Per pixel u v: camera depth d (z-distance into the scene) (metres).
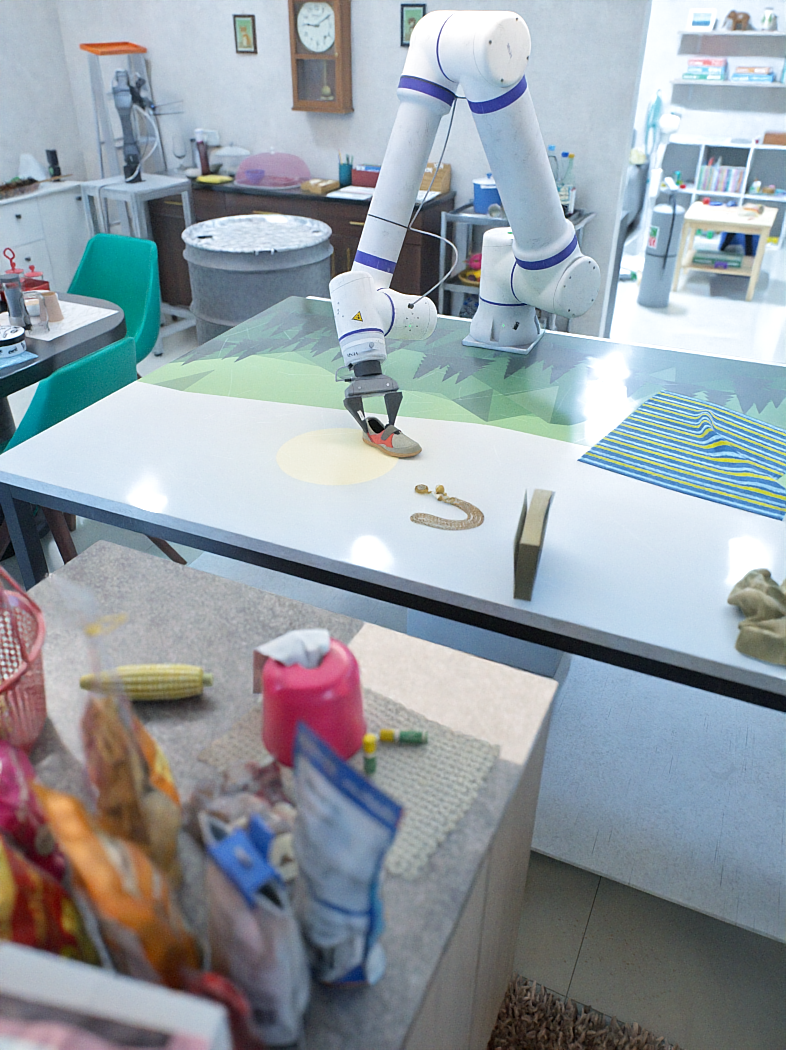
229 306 3.378
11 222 4.449
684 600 1.331
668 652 1.237
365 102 4.343
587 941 1.737
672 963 1.697
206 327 3.504
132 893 0.674
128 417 1.918
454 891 0.896
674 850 1.658
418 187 1.884
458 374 2.146
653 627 1.273
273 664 1.017
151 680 1.116
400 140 1.830
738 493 1.619
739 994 1.644
